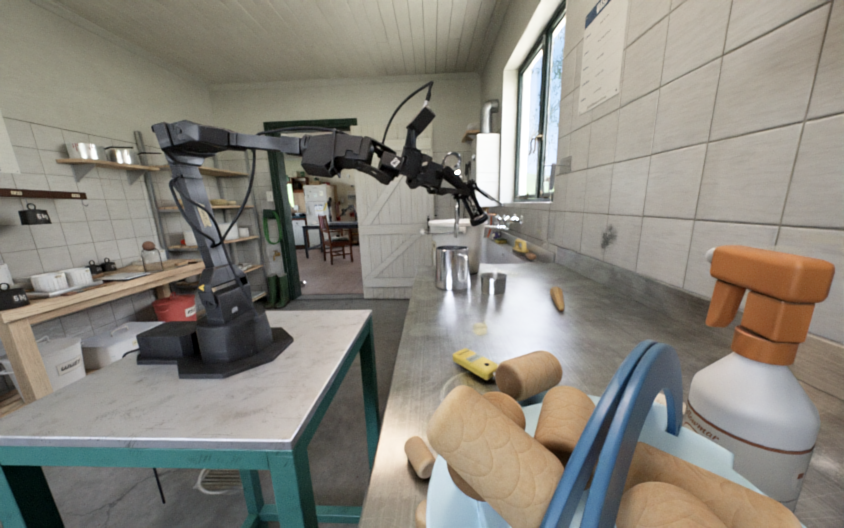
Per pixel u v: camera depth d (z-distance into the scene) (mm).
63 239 1907
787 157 444
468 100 3146
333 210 8168
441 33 2327
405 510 256
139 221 2405
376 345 2439
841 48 383
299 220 7904
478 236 1038
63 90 1928
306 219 7975
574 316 664
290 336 667
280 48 2473
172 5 1914
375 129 3174
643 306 711
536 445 82
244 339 574
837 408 359
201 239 554
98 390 502
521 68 2040
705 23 570
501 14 2073
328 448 1419
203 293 545
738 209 517
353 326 733
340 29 2232
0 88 1646
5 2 1673
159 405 458
